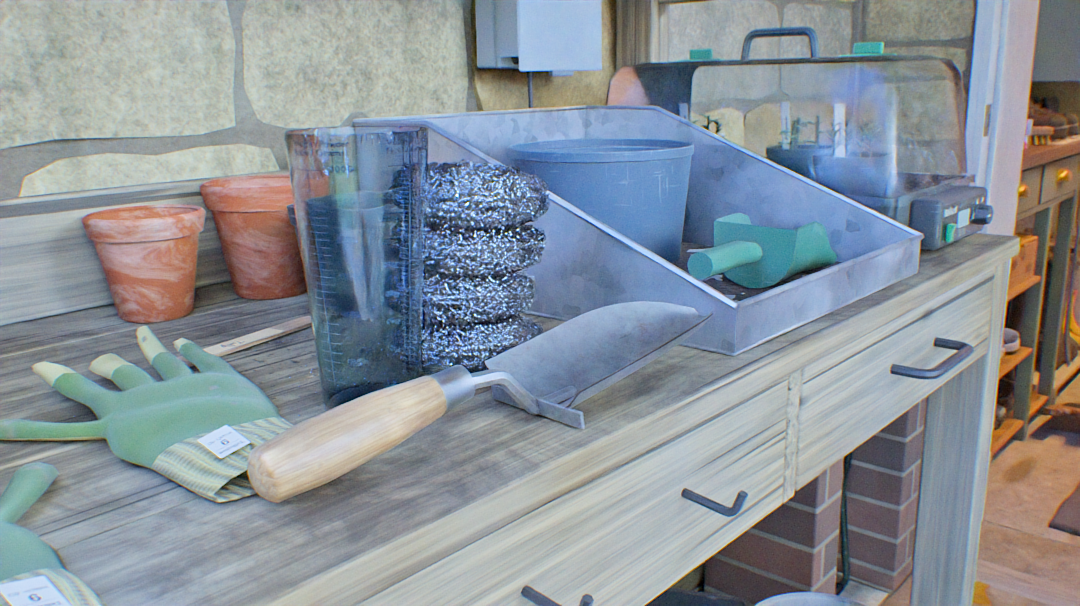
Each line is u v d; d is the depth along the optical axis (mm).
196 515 417
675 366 615
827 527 1621
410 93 1076
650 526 564
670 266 649
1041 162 2316
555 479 468
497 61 1106
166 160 871
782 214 955
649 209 879
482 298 584
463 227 566
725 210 999
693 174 1016
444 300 578
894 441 1884
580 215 694
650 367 613
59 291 779
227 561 377
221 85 901
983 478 1124
